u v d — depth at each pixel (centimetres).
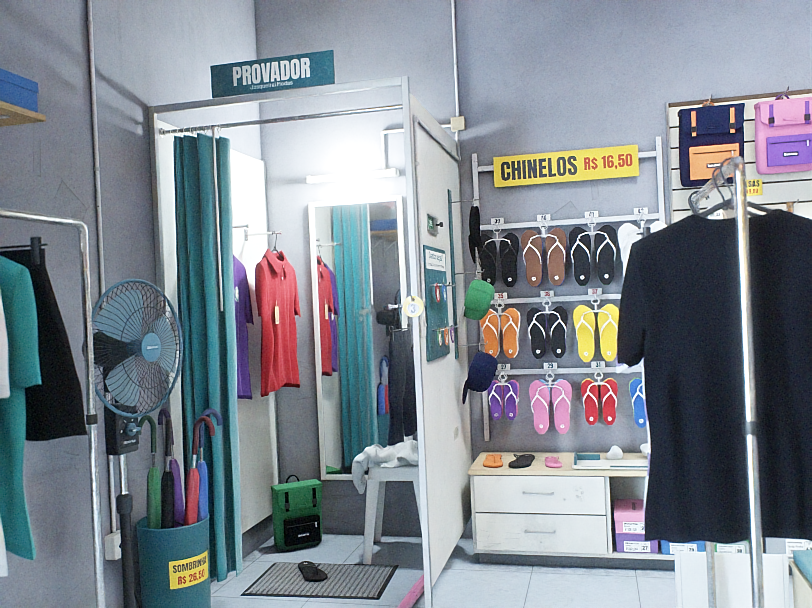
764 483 164.9
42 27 255.9
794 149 340.7
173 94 335.3
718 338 166.1
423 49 399.4
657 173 370.0
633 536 340.6
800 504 161.7
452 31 395.6
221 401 316.3
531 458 365.4
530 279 375.5
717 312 165.8
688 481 167.7
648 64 372.6
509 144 389.4
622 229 364.7
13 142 240.7
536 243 374.6
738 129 347.2
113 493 279.5
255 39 421.5
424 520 289.9
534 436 388.5
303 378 418.1
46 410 176.8
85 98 276.2
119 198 293.6
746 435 158.7
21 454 167.7
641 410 363.9
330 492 415.4
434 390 313.3
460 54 394.7
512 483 349.9
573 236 370.2
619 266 377.3
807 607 215.5
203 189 307.3
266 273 374.7
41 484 246.2
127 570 246.5
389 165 404.7
